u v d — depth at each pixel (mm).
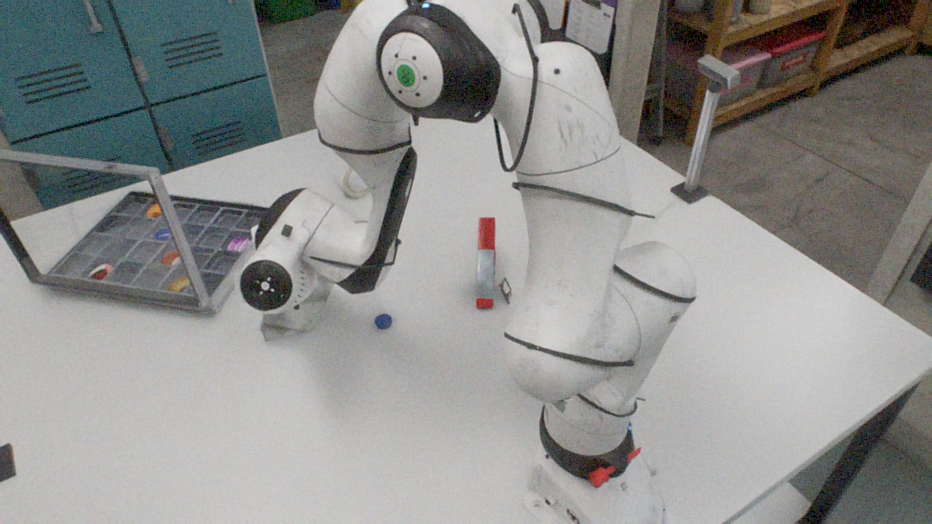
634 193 1497
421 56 587
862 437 1324
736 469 981
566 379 670
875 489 1842
